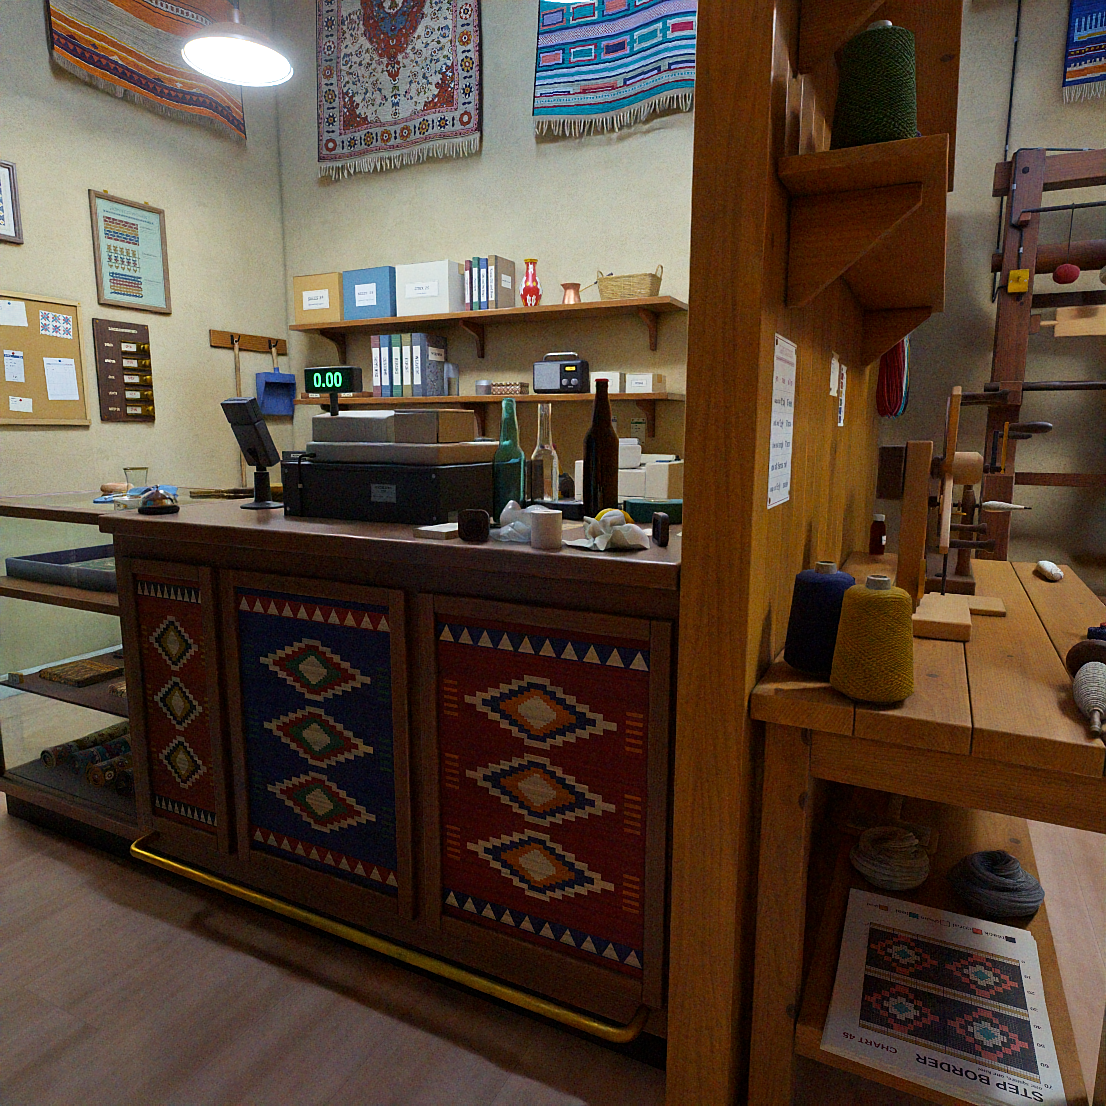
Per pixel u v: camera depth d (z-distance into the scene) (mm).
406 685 1387
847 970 1250
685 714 1111
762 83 949
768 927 1150
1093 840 2046
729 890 1118
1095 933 1668
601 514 1322
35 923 1690
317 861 1568
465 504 1563
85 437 3318
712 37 967
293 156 4104
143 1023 1407
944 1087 1034
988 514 2573
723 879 1120
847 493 2101
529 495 1806
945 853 1617
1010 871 1417
